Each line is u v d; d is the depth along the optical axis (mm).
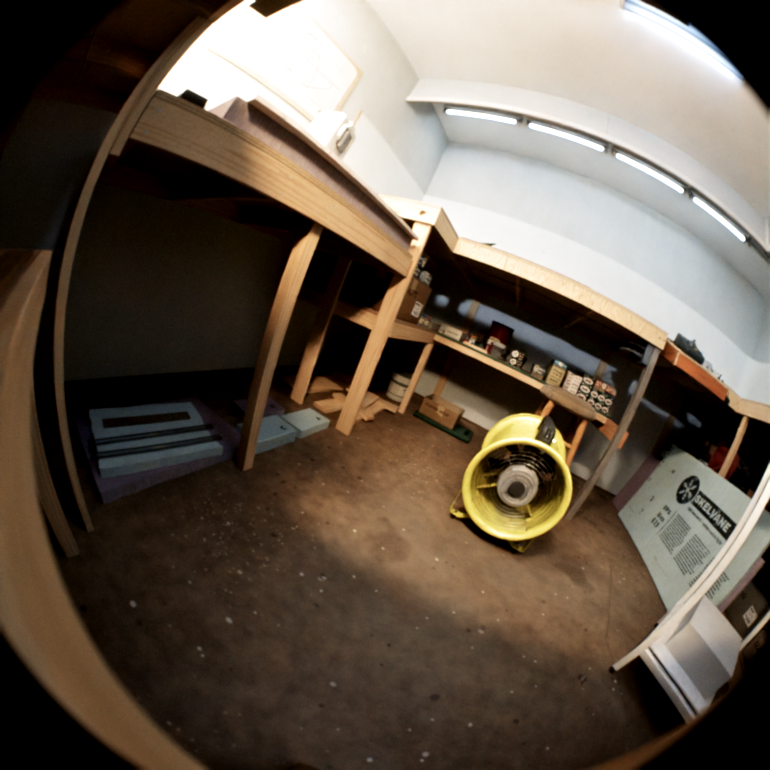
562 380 1537
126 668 136
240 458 783
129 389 823
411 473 1178
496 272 1618
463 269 1674
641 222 1474
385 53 964
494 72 998
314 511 762
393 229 911
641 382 1014
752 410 624
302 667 325
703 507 720
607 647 428
